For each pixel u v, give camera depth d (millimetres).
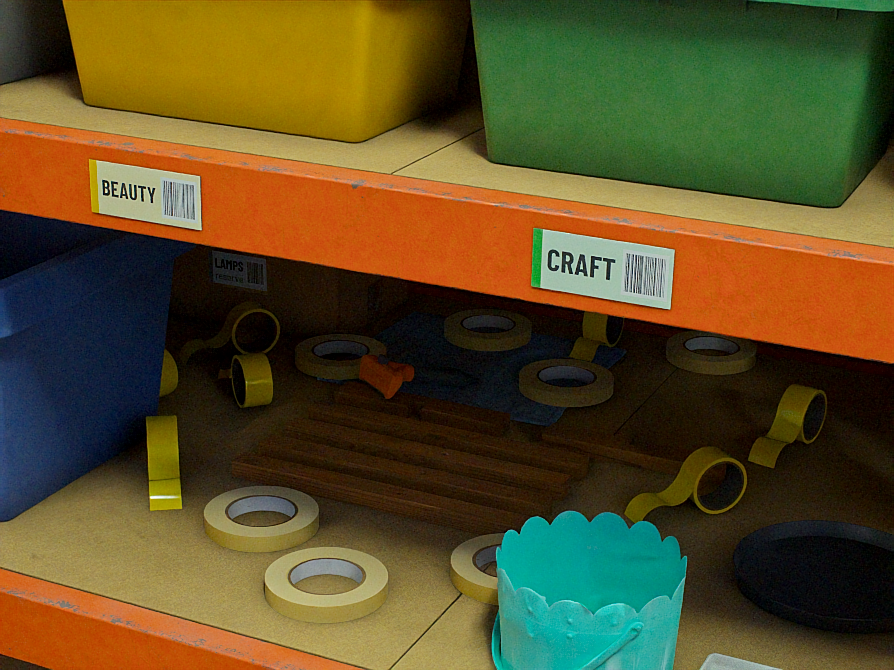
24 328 1799
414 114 1638
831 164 1362
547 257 1367
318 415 2183
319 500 1981
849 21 1308
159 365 2120
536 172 1470
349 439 2097
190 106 1612
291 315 2477
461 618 1732
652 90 1400
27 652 1776
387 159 1500
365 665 1643
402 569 1827
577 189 1421
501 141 1479
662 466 2071
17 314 1784
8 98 1694
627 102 1414
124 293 2002
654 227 1322
